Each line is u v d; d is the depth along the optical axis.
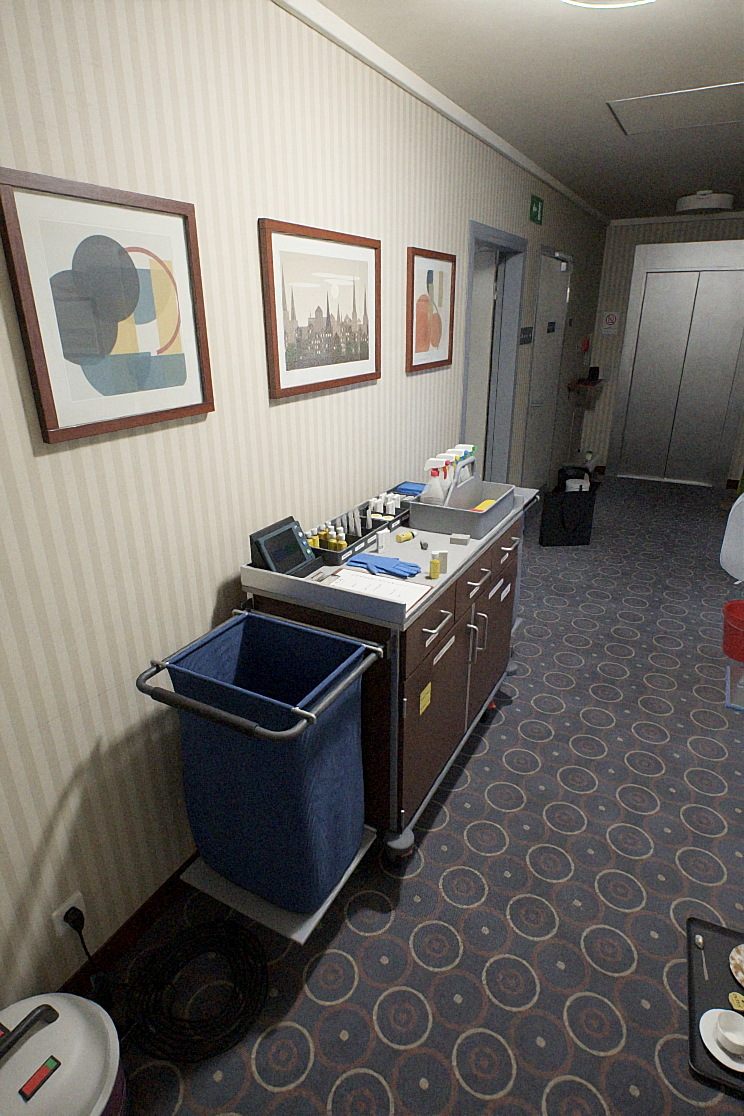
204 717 1.337
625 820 2.215
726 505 5.630
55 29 1.153
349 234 2.090
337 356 2.182
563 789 2.361
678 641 3.409
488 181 3.159
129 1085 1.366
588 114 2.758
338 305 2.131
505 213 3.462
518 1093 1.441
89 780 1.545
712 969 1.704
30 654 1.339
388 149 2.260
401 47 2.046
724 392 6.104
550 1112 1.405
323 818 1.528
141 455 1.510
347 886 1.968
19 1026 1.199
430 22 1.869
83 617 1.444
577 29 1.919
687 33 1.947
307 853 1.493
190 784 1.615
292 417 2.030
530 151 3.400
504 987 1.669
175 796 1.846
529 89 2.443
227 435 1.770
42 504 1.302
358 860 1.762
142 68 1.327
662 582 4.148
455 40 1.995
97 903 1.641
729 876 1.991
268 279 1.771
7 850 1.373
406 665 1.655
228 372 1.728
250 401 1.832
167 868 1.871
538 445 5.084
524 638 3.452
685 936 1.801
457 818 2.230
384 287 2.412
